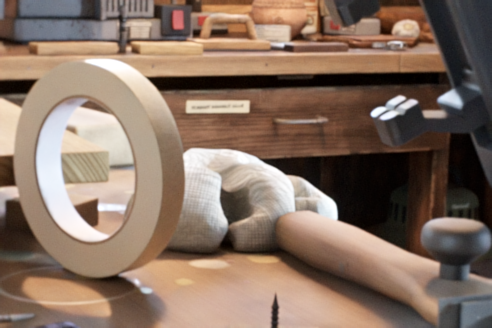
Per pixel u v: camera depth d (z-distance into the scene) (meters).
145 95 0.627
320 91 2.401
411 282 0.582
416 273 0.587
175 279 0.662
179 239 0.720
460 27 0.542
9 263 0.685
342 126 2.437
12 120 0.835
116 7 2.454
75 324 0.577
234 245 0.726
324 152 2.428
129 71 0.640
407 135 0.550
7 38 2.402
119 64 0.647
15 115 0.861
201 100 2.289
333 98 2.417
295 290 0.647
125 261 0.641
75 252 0.666
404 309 0.618
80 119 1.007
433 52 2.500
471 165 3.458
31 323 0.577
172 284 0.652
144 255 0.637
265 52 2.370
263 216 0.730
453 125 0.556
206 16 2.819
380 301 0.631
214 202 0.726
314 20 2.724
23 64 2.107
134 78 0.635
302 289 0.650
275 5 2.681
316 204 0.758
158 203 0.620
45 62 2.124
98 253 0.654
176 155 0.625
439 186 2.592
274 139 2.372
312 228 0.688
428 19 0.566
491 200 3.426
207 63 2.263
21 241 0.738
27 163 0.683
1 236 0.749
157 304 0.614
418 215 2.634
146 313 0.598
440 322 0.531
